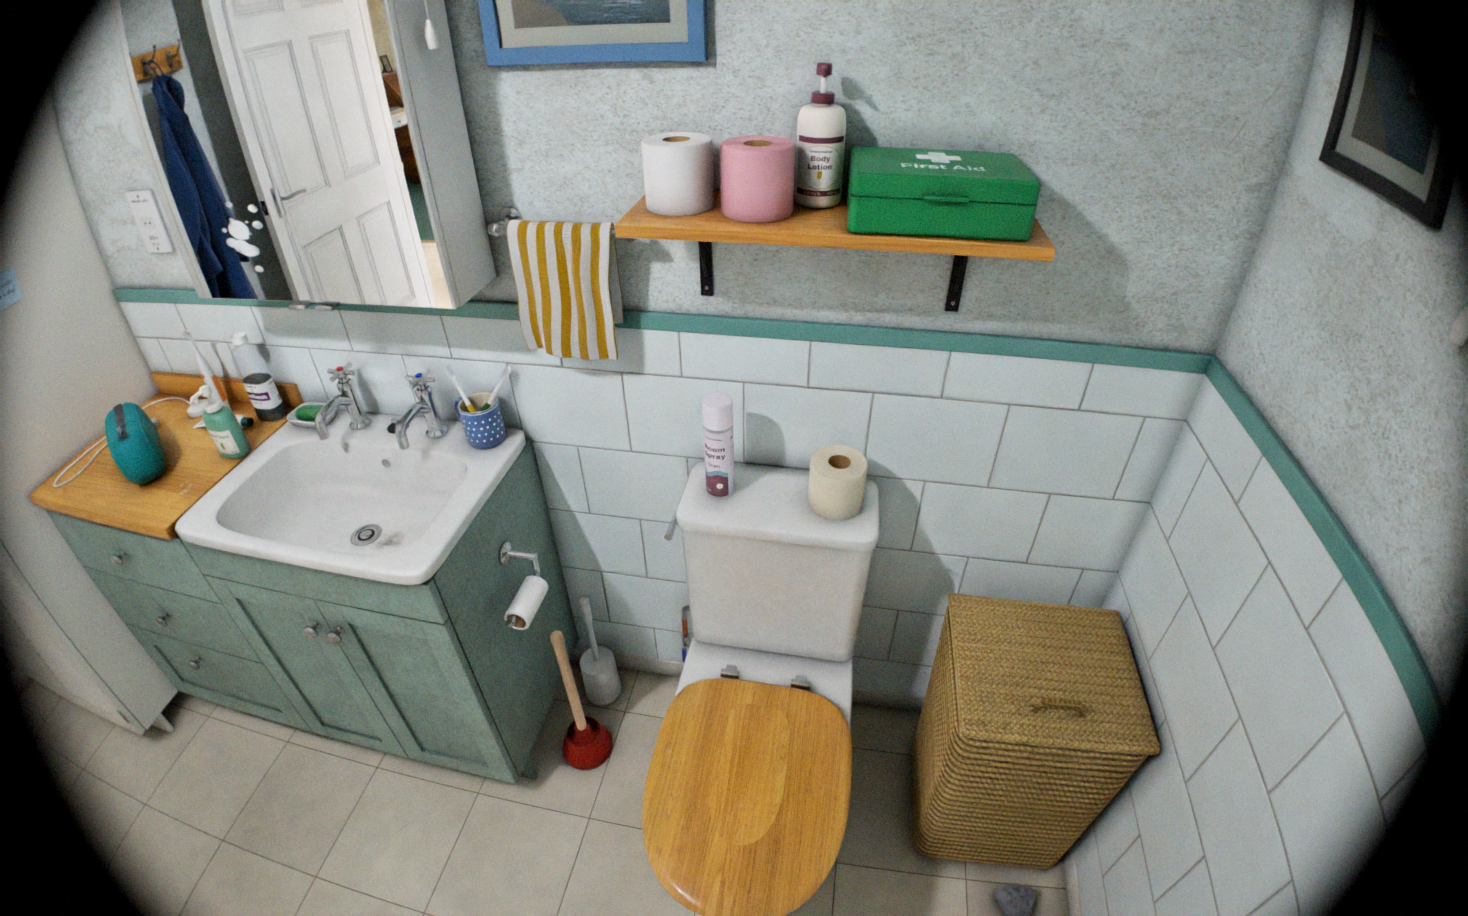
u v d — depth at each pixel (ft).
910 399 4.090
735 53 3.195
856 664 5.660
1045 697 3.860
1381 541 2.206
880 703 5.909
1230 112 2.902
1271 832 2.504
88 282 4.552
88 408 4.670
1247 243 3.225
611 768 5.476
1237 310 3.390
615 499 5.038
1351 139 2.403
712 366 4.207
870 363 3.997
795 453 4.485
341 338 4.617
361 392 4.880
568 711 5.916
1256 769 2.718
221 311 4.680
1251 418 3.119
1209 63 2.806
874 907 4.553
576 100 3.454
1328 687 2.344
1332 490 2.534
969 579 4.864
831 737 4.129
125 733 5.471
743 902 3.346
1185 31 2.755
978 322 3.769
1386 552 2.171
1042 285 3.579
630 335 4.183
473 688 4.283
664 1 3.075
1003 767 3.903
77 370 4.542
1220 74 2.820
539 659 5.307
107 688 4.877
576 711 5.237
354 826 4.987
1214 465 3.456
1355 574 2.276
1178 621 3.656
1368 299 2.371
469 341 4.432
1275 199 3.054
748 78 3.252
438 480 4.664
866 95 3.201
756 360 4.125
